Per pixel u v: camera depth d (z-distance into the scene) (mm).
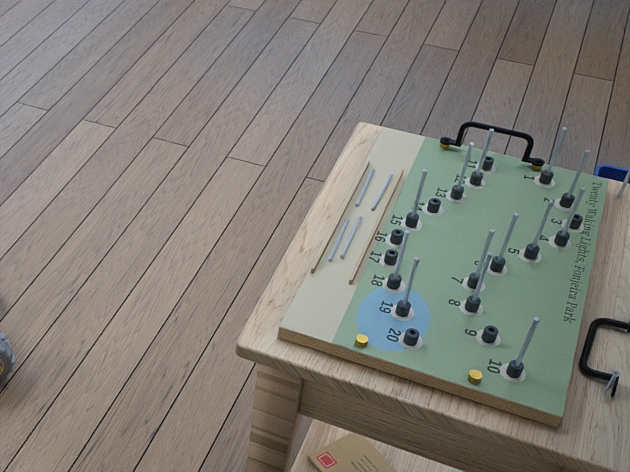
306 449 1586
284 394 1055
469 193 1153
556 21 2974
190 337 1994
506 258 1062
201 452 1770
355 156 1249
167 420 1830
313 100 2674
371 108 2633
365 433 1058
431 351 960
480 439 978
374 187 1168
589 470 881
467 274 1044
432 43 2895
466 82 2720
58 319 2047
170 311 2055
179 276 2138
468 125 1188
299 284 1067
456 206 1134
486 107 2618
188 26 3026
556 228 1098
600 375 942
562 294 1016
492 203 1137
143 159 2484
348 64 2816
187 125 2599
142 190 2384
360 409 1035
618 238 1109
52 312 2064
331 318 1000
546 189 1154
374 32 2958
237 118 2617
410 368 944
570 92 2662
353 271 1042
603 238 1110
